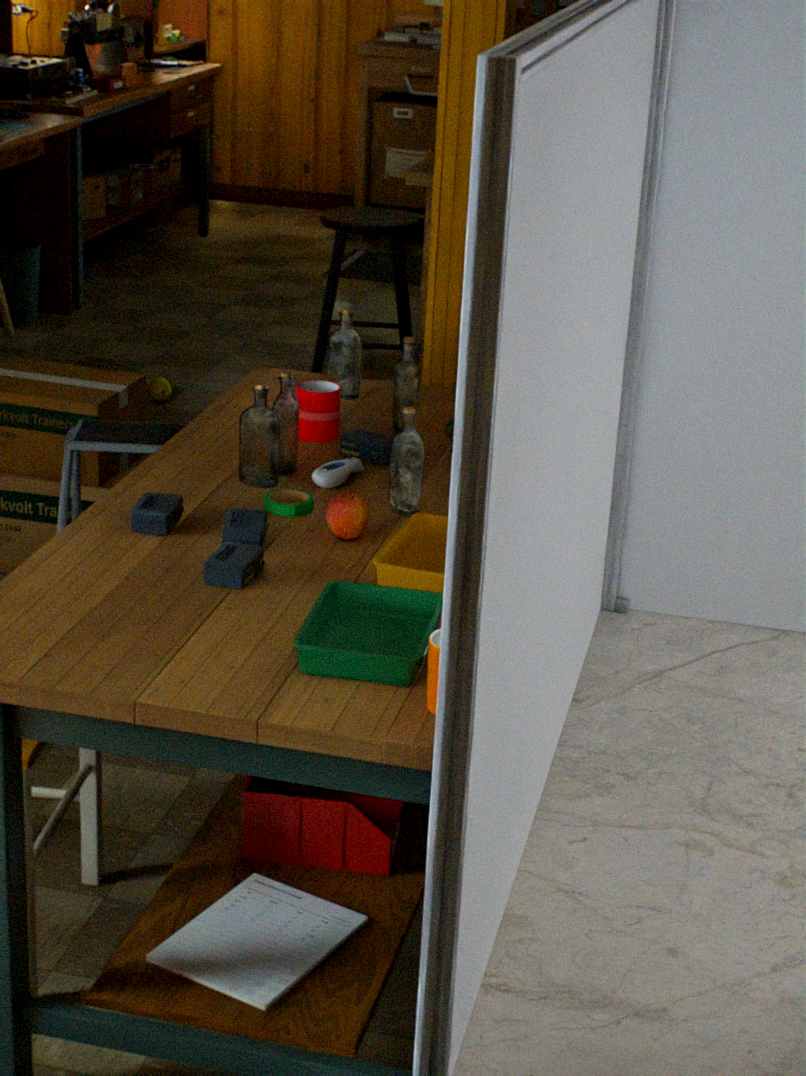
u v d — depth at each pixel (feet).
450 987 4.575
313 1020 8.270
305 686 7.534
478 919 5.494
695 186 7.934
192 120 25.708
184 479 9.848
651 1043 5.537
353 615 8.213
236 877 9.370
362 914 9.057
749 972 5.916
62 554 8.754
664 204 7.991
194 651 7.799
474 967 5.552
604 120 6.108
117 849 10.816
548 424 5.635
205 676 7.574
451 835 4.434
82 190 24.244
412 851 9.700
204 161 26.712
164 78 24.536
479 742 4.997
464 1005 5.427
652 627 8.516
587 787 7.032
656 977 5.864
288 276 25.020
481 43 11.011
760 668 8.146
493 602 4.912
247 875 9.394
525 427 5.102
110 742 7.735
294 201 29.590
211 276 24.791
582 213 5.816
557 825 6.747
